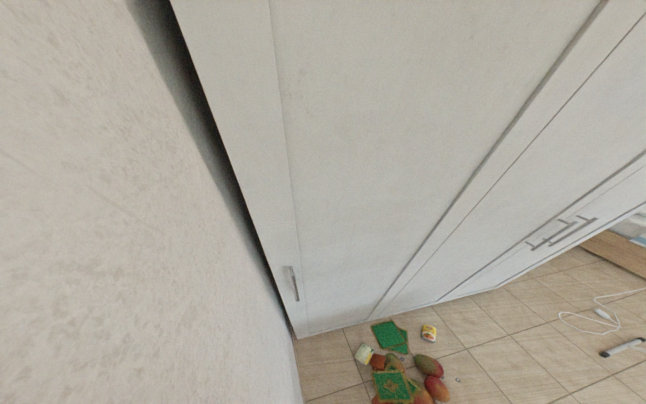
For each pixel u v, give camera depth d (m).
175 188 0.159
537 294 1.529
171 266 0.129
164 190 0.141
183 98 0.227
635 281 1.648
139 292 0.097
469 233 0.609
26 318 0.055
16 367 0.051
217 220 0.250
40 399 0.054
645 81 0.318
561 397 1.023
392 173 0.339
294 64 0.195
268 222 0.347
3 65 0.063
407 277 0.770
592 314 1.400
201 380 0.133
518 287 1.579
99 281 0.078
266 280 0.609
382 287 0.814
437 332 1.281
